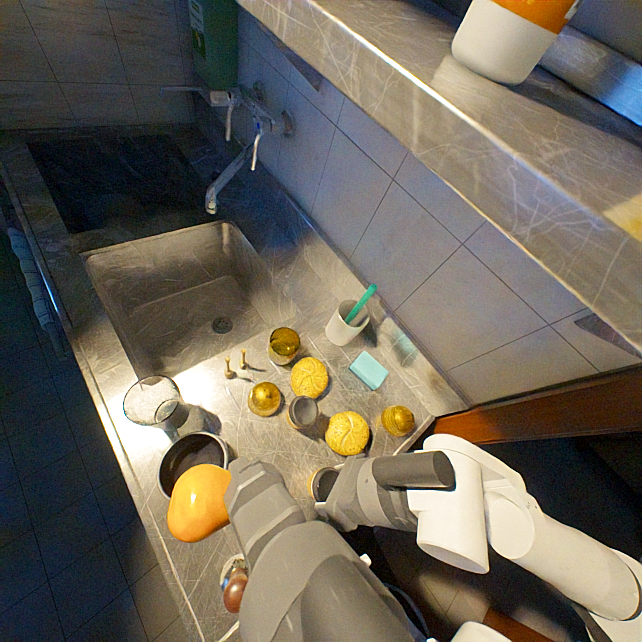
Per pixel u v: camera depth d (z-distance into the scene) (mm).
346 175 619
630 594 266
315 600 120
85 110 875
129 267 795
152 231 767
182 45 890
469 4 332
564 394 438
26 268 702
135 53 840
